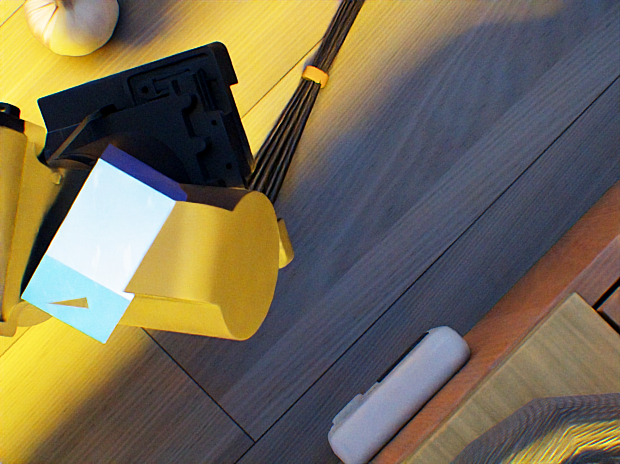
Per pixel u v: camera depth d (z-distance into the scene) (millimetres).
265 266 582
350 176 962
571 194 961
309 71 953
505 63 969
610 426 561
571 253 804
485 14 971
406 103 966
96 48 945
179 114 655
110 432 947
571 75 968
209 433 947
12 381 950
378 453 776
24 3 930
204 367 951
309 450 947
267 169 948
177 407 949
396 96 966
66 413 948
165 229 536
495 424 650
